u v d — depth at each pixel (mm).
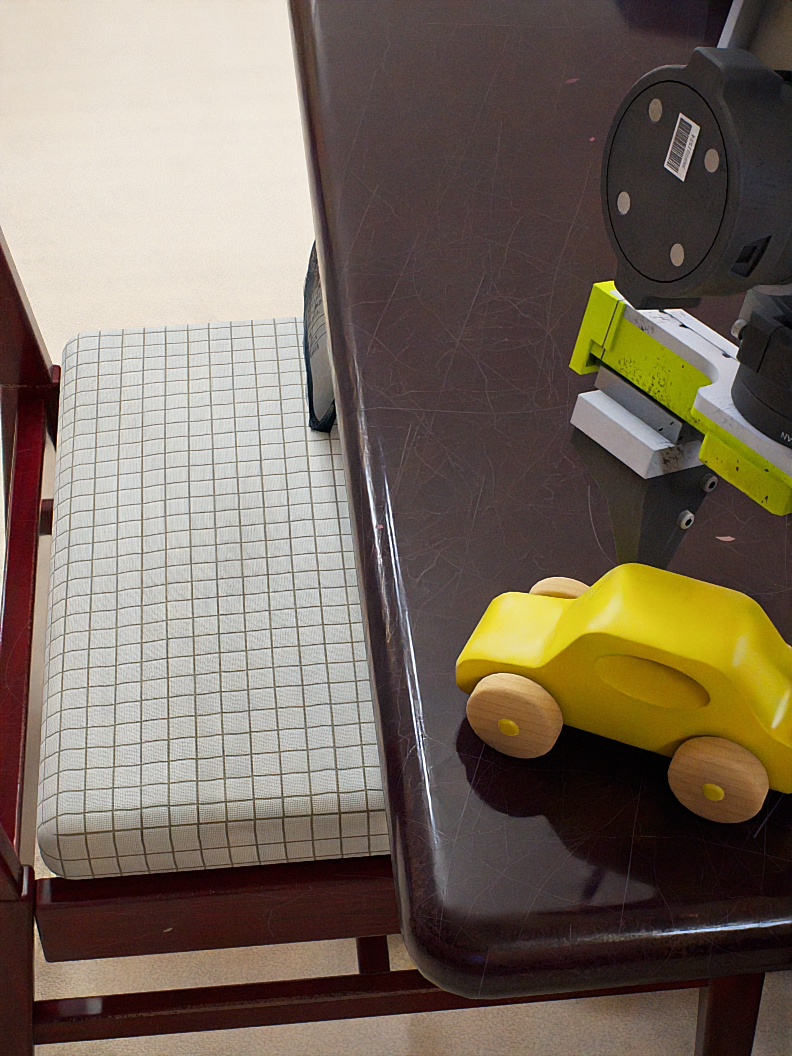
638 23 1068
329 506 1176
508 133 987
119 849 1016
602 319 662
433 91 1018
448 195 946
